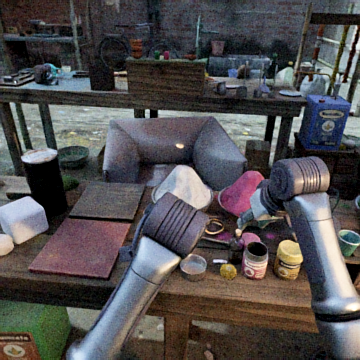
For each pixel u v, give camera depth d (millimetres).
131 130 1869
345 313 409
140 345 1372
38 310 1144
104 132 3642
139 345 1372
